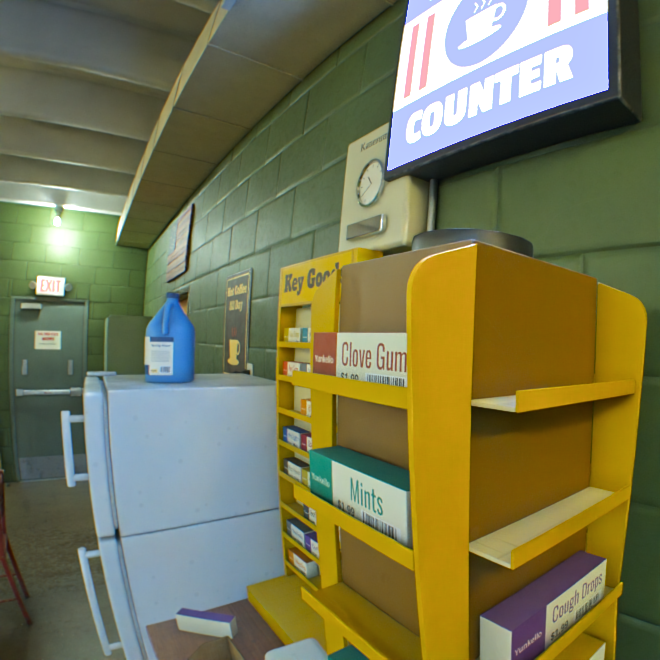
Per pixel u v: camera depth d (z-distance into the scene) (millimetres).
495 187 848
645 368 655
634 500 664
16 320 3071
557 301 441
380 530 341
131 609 868
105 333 3537
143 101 2135
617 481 489
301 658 717
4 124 1758
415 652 355
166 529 977
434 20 859
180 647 825
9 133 1813
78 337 3669
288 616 1000
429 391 303
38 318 3281
